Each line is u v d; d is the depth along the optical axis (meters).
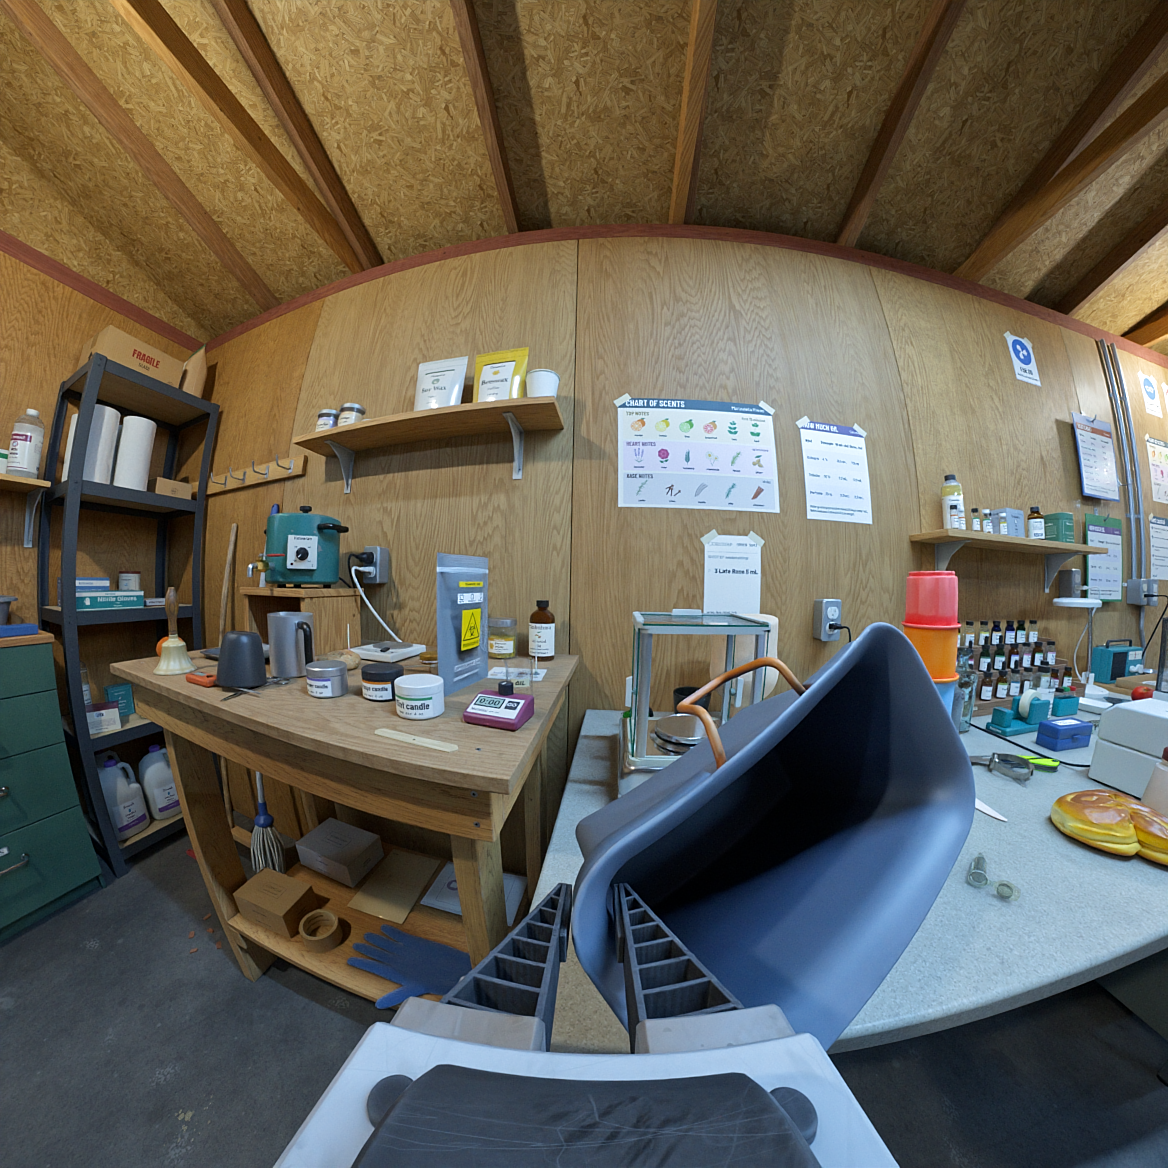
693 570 0.860
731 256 0.823
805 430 0.815
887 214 0.678
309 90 0.439
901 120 0.405
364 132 0.578
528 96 0.543
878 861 0.121
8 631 0.410
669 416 0.859
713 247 0.829
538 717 0.459
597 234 0.872
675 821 0.101
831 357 0.798
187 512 1.046
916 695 0.143
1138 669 0.529
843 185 0.645
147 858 0.680
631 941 0.070
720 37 0.378
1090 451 0.628
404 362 0.948
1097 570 0.636
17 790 0.373
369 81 0.456
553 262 0.890
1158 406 0.564
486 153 0.694
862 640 0.140
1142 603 0.578
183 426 1.061
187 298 0.939
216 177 0.568
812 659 0.824
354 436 0.855
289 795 1.032
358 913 0.612
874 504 0.795
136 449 0.746
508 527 0.912
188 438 1.100
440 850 0.954
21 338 0.439
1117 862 0.145
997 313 0.692
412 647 0.789
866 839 0.139
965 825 0.109
